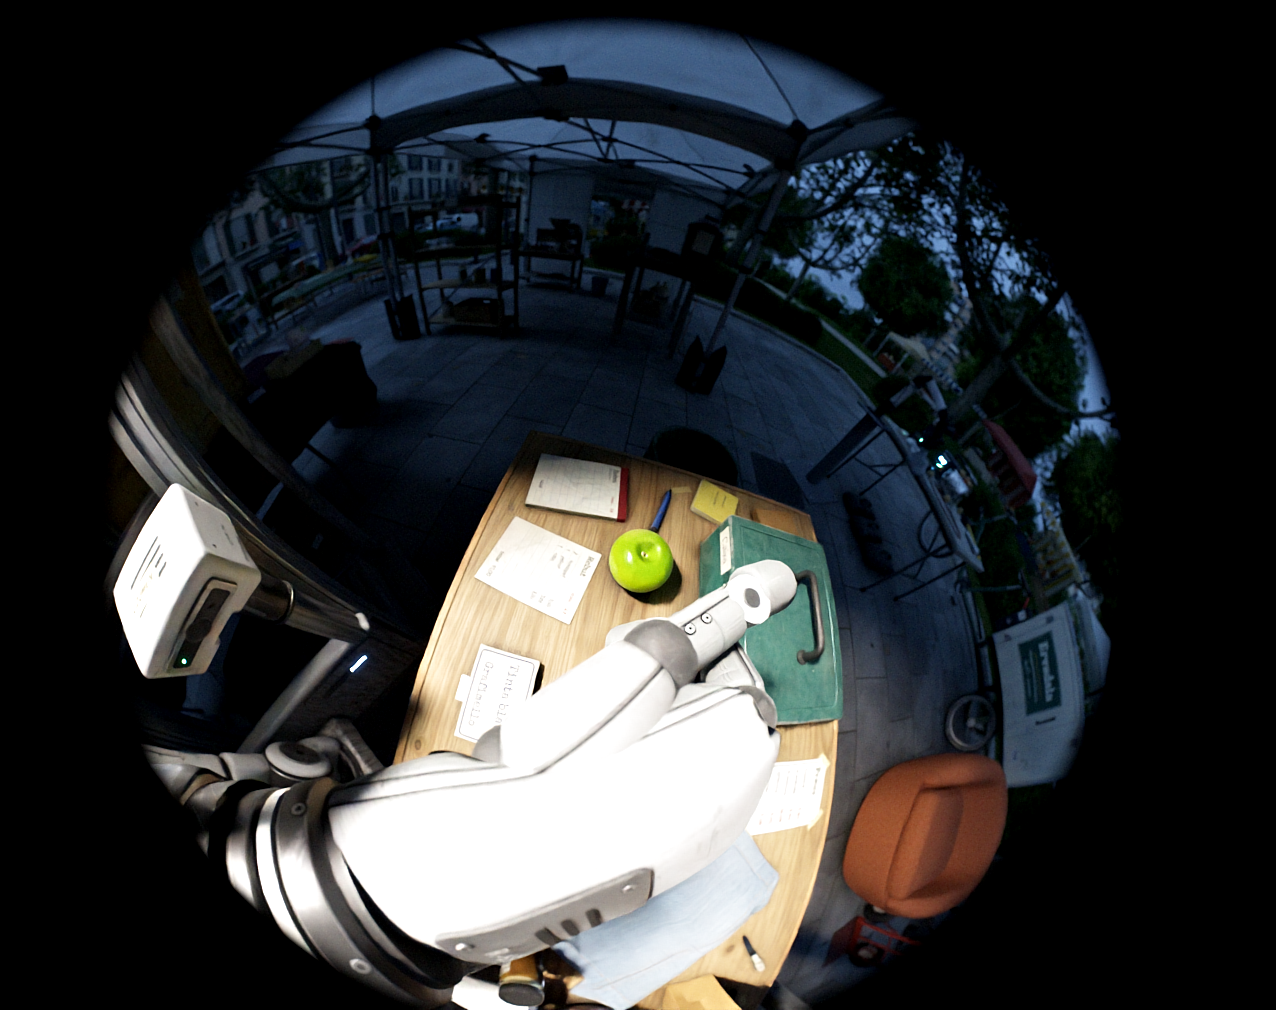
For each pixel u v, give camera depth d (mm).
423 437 1333
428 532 1073
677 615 71
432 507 1135
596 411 1696
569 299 3019
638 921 128
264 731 156
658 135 1138
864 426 1290
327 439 1195
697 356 1837
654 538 314
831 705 224
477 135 834
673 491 452
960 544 779
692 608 72
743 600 76
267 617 142
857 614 1300
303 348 477
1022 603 1109
